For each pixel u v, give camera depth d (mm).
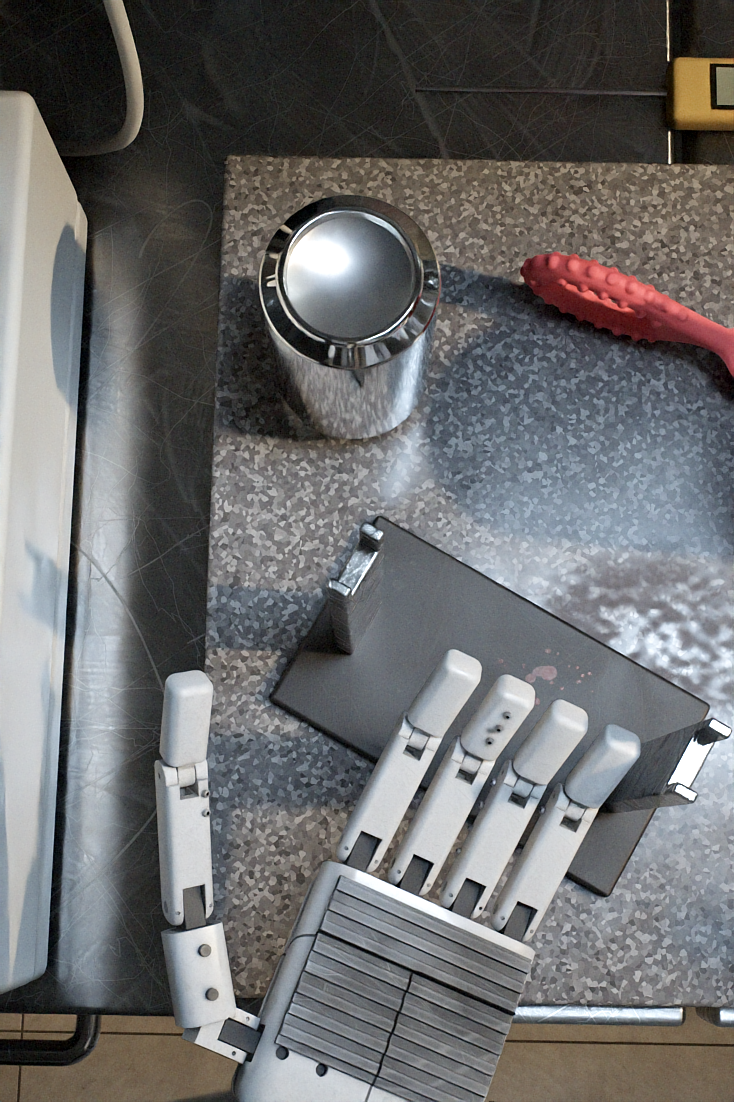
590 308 699
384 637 680
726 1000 661
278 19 762
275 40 760
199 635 709
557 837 560
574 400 706
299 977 534
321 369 590
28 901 631
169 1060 1540
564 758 548
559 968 663
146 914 687
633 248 719
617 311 701
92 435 725
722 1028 1548
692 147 763
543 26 762
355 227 592
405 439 702
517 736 673
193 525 718
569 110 754
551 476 700
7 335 593
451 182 724
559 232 720
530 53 759
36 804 643
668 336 687
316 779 676
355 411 641
